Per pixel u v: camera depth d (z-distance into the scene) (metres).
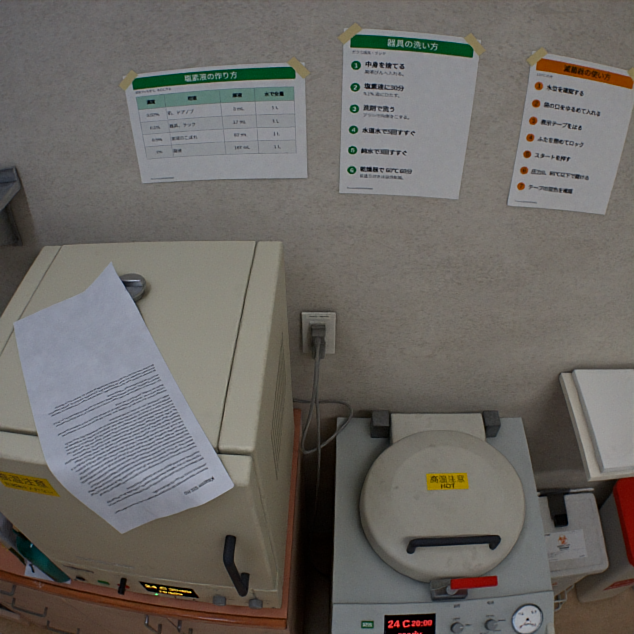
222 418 0.639
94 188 0.908
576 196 0.872
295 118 0.810
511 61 0.711
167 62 0.739
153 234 0.982
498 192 0.885
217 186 0.906
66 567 0.898
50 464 0.580
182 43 0.717
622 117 0.747
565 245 0.953
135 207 0.939
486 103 0.768
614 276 0.997
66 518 0.700
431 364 1.209
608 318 1.082
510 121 0.786
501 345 1.157
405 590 0.974
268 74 0.756
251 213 0.945
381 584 0.986
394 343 1.165
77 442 0.600
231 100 0.789
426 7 0.664
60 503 0.662
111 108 0.794
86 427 0.617
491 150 0.828
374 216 0.939
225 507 0.616
